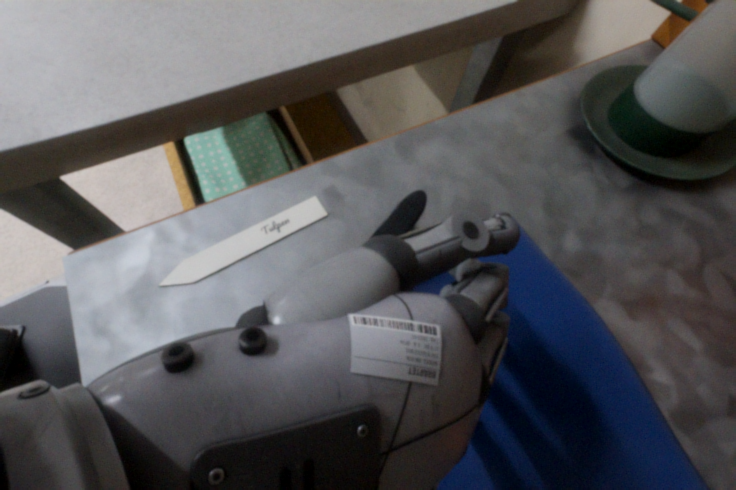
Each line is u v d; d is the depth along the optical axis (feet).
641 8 1.175
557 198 0.850
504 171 0.877
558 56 1.477
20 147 0.846
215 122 1.033
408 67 2.523
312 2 1.129
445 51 1.221
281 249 0.761
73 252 0.741
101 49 0.994
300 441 0.228
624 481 0.607
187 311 0.696
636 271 0.777
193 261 0.736
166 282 0.714
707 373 0.692
